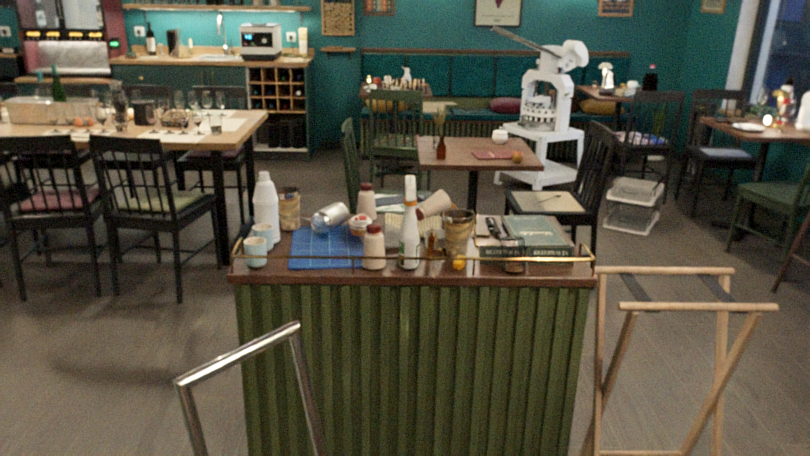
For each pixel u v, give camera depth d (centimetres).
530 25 609.6
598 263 389.3
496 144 357.6
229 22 605.5
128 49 613.4
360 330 164.2
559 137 492.9
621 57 614.4
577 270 162.5
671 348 298.4
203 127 379.4
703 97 481.7
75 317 316.7
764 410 255.4
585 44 616.4
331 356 166.4
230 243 409.6
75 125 379.3
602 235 433.5
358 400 171.9
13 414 245.5
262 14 603.3
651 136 502.9
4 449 227.2
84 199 320.3
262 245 159.0
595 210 337.9
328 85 627.7
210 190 513.0
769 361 289.3
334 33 602.8
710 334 311.1
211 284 353.7
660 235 435.3
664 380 273.9
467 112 597.5
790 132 400.9
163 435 235.5
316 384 170.0
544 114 493.8
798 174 444.5
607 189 533.0
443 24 608.3
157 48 611.9
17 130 364.3
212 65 565.3
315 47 614.6
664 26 611.3
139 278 359.3
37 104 374.7
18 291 342.0
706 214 477.6
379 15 602.6
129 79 568.9
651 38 615.1
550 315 163.3
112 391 260.2
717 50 556.6
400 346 164.9
